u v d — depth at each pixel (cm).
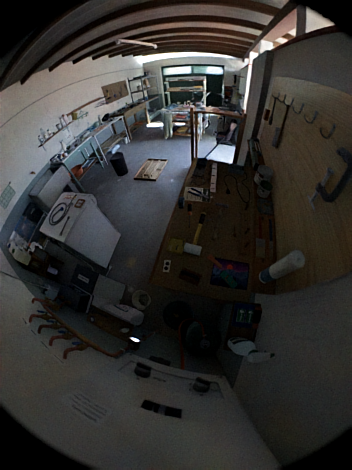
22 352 14.5
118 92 260.6
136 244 189.5
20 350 14.4
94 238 140.5
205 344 84.0
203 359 84.8
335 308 17.4
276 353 30.9
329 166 23.7
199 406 13.9
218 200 107.8
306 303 28.3
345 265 17.2
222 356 81.1
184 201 105.6
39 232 191.3
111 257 180.9
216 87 343.3
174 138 333.5
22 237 150.7
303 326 25.6
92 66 132.6
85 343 48.4
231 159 277.5
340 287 18.1
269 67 48.3
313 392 9.0
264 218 61.3
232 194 110.6
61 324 51.3
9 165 92.9
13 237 129.9
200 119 267.8
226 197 109.2
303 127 33.4
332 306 18.6
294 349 24.3
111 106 270.5
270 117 63.4
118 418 6.7
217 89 349.8
